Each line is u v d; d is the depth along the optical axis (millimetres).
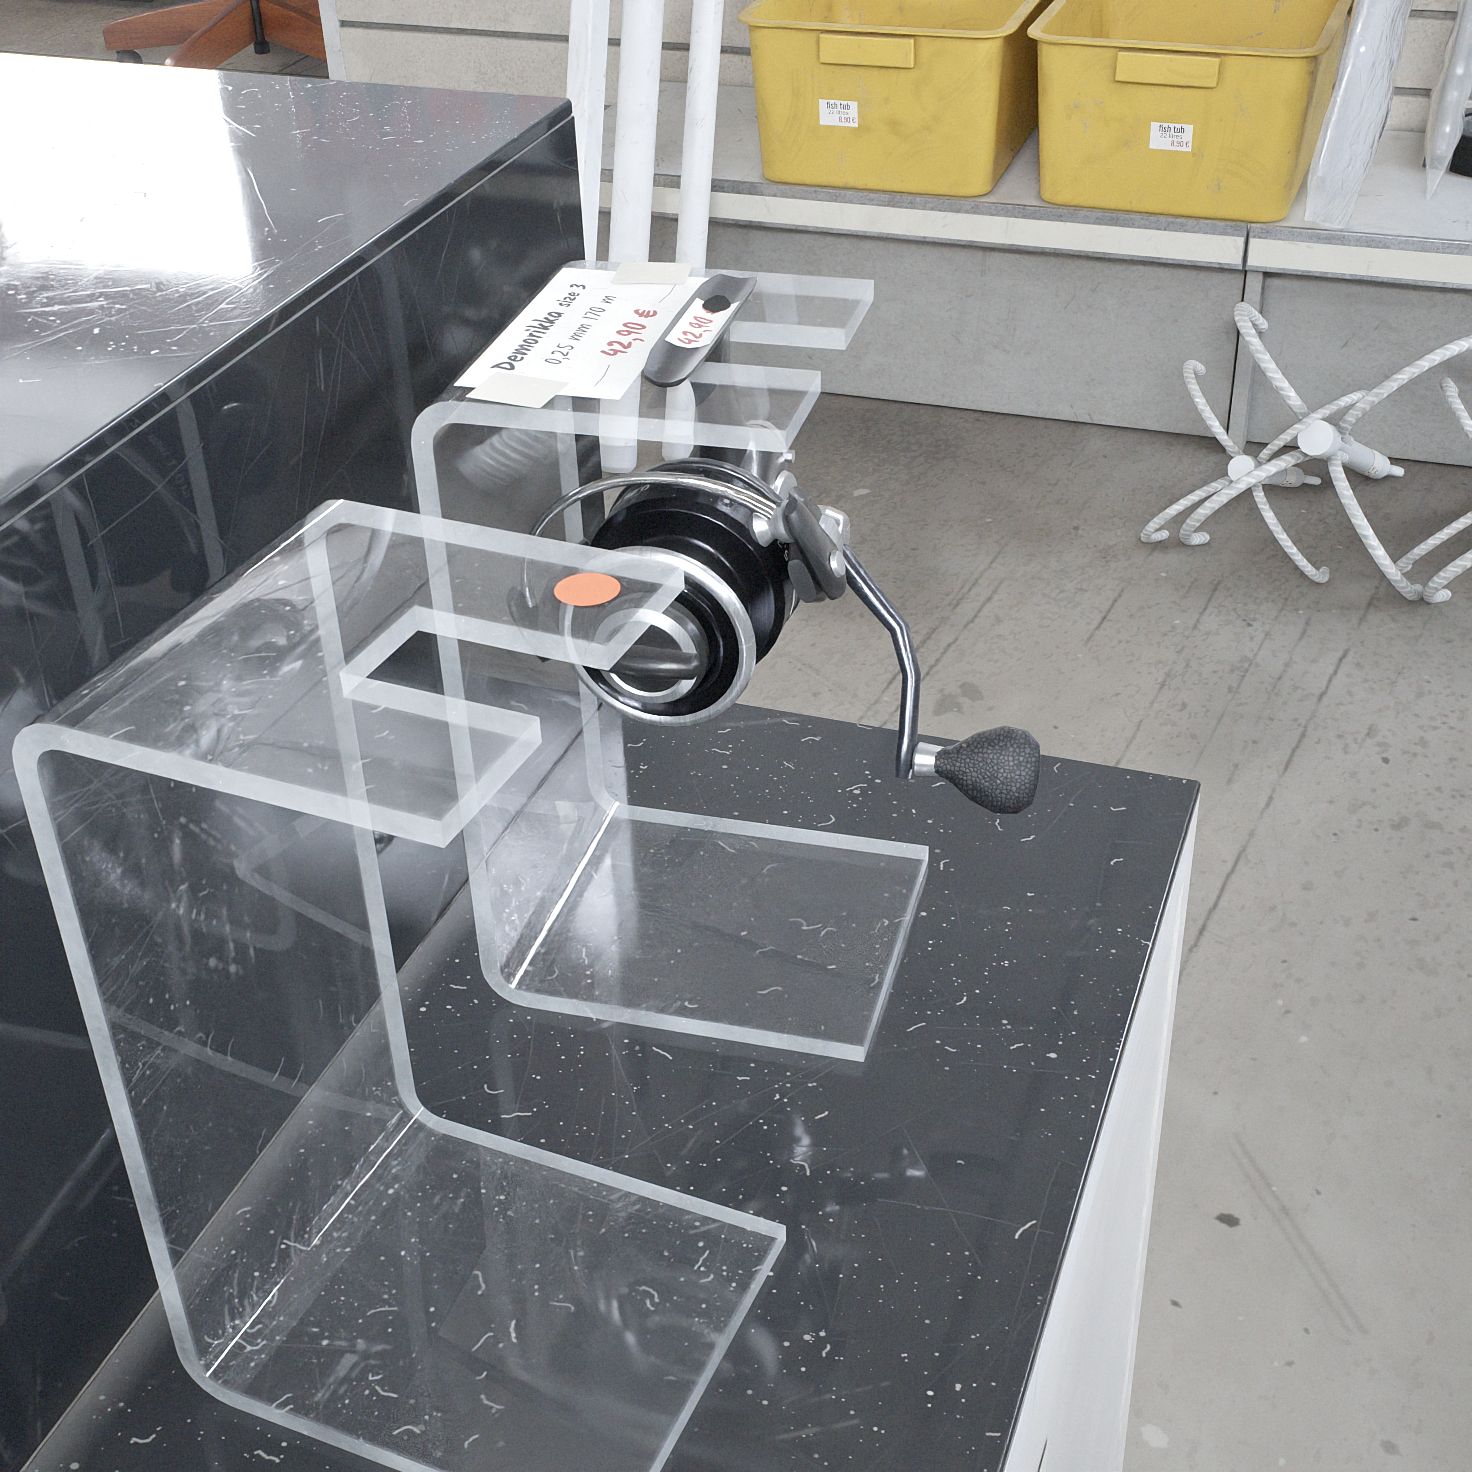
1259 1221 1520
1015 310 2637
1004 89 2516
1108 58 2395
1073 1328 512
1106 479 2555
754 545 452
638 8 2423
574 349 453
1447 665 2162
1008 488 2544
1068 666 2186
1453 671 2152
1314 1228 1513
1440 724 2069
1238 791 1982
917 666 492
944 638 2243
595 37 2414
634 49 2437
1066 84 2431
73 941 360
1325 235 2390
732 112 2901
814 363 2779
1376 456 2410
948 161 2538
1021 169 2649
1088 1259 521
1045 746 2059
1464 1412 1374
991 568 2373
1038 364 2666
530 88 3131
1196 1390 1395
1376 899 1835
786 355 2787
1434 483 2516
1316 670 2163
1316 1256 1491
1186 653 2200
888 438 2677
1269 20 2680
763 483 466
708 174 2514
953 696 2143
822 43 2488
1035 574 2357
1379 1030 1691
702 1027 514
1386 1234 1506
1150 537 2365
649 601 358
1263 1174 1560
